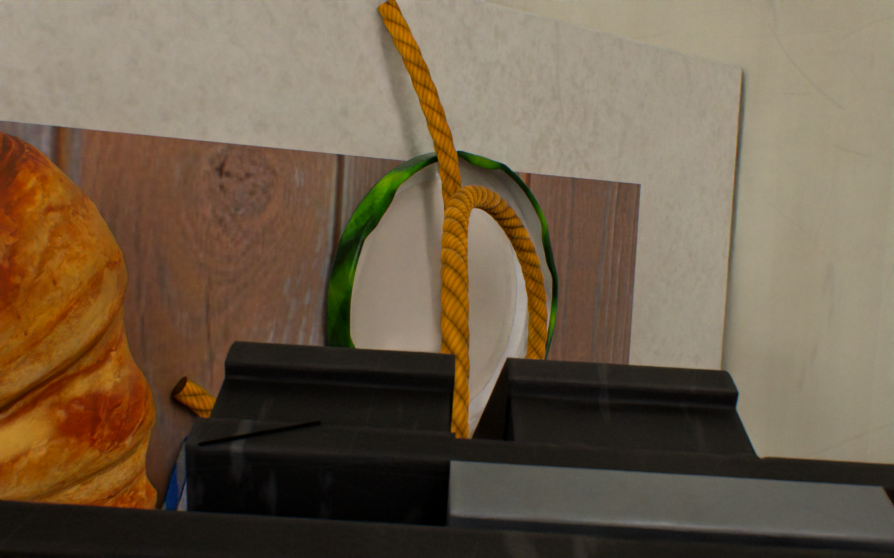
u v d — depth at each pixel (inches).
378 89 11.73
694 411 4.74
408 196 11.97
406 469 4.05
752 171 17.00
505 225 11.39
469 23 12.63
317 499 4.12
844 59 15.99
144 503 9.00
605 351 14.83
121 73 9.61
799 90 16.47
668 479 4.00
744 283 17.09
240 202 10.48
